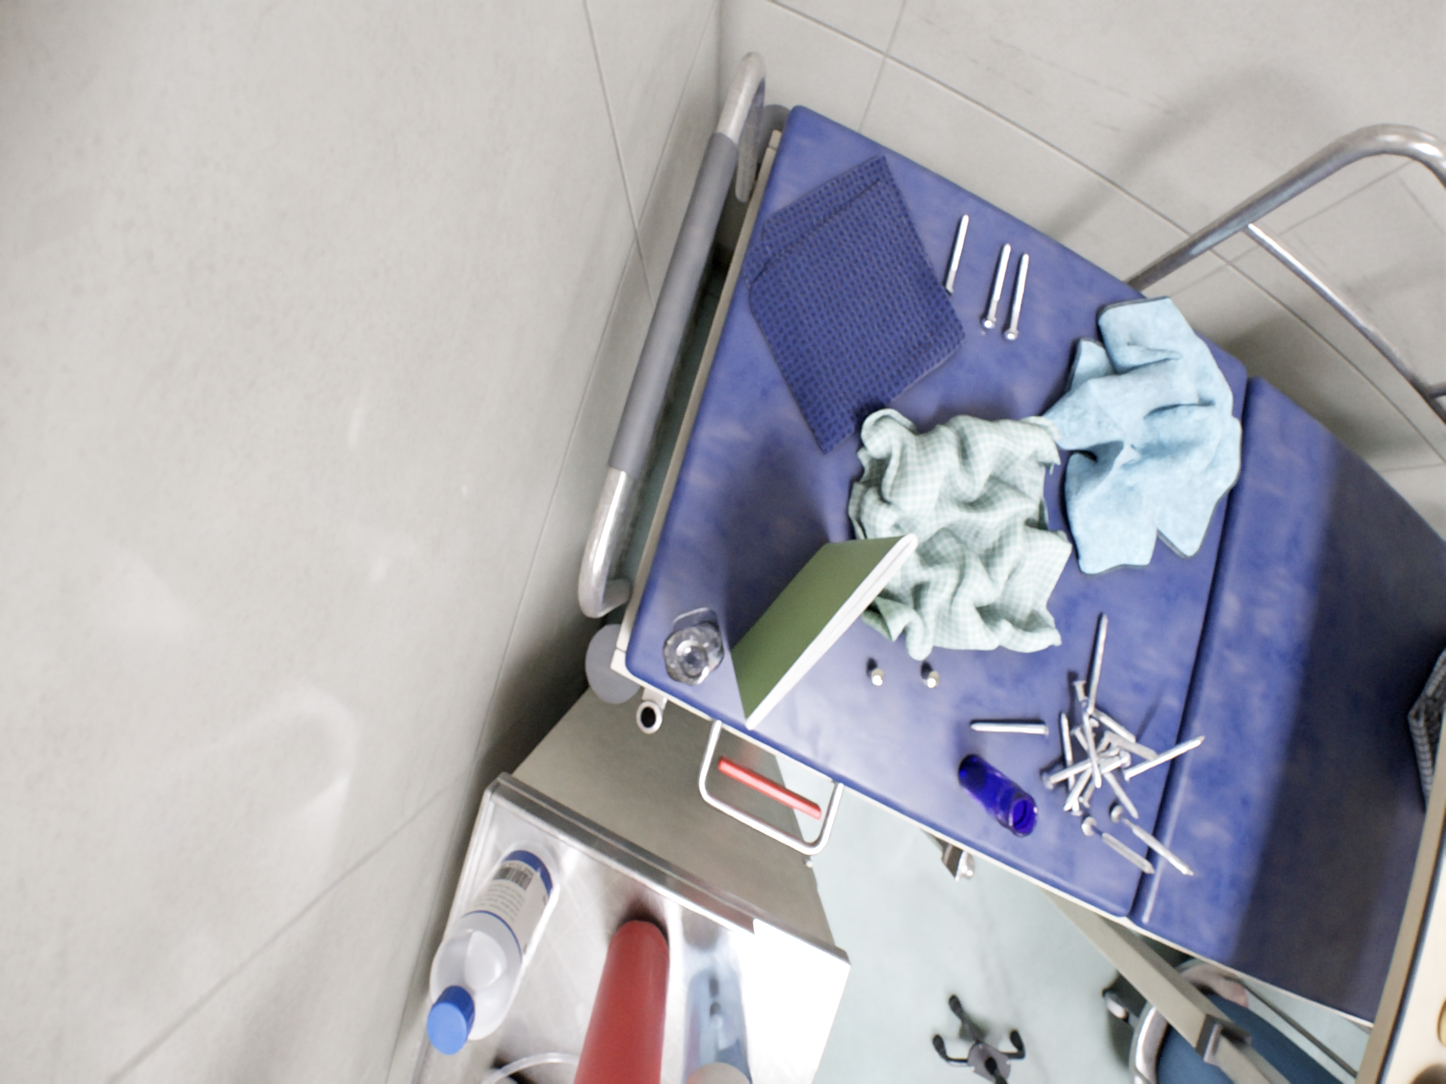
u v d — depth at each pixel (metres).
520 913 0.393
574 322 0.518
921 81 0.642
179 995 0.226
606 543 0.402
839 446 0.514
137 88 0.122
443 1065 0.470
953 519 0.462
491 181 0.312
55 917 0.153
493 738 0.650
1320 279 0.419
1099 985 1.247
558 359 0.506
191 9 0.129
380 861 0.425
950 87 0.630
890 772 0.499
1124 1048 1.237
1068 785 0.490
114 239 0.129
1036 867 0.493
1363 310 0.534
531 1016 0.472
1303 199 0.486
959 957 1.256
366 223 0.227
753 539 0.510
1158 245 0.662
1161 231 0.641
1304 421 0.510
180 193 0.145
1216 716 0.497
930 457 0.445
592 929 0.475
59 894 0.154
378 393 0.271
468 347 0.344
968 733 0.500
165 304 0.151
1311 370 0.669
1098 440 0.477
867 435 0.484
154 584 0.173
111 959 0.182
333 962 0.384
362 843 0.386
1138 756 0.496
